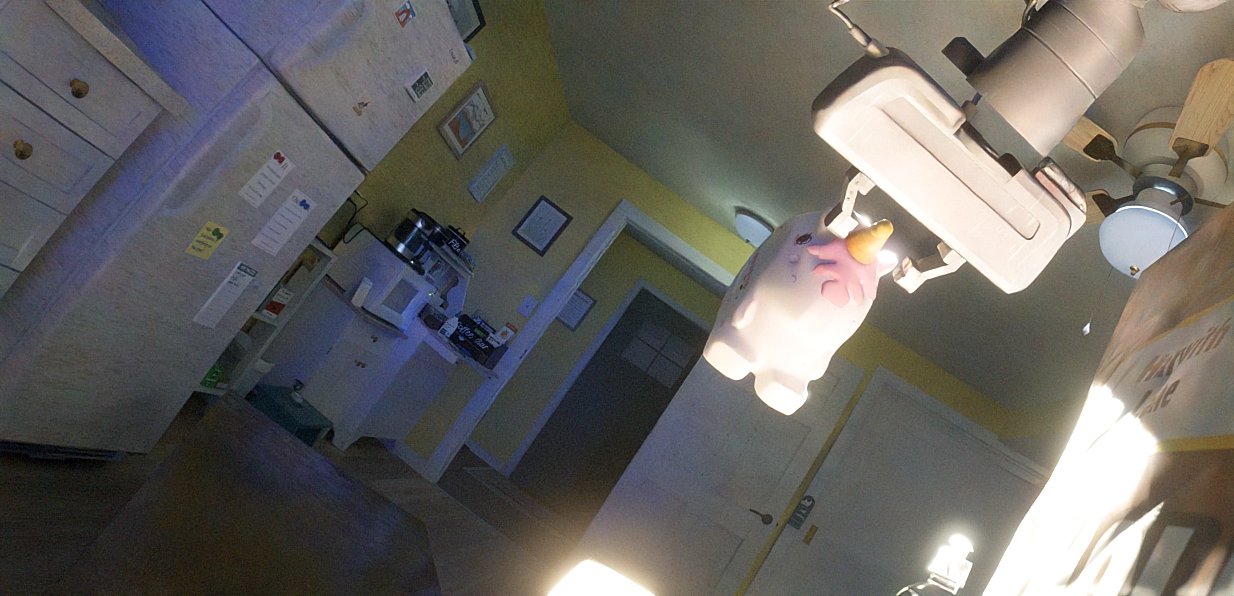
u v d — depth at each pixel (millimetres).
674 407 4079
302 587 814
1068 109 467
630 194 4569
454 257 3627
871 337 4712
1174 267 216
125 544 552
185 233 1156
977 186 493
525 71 3678
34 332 852
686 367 6061
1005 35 2057
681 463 3937
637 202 4564
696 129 3660
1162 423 121
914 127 471
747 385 4238
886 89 453
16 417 818
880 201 3251
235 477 944
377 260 2751
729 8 2637
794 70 2750
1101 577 101
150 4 1170
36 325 860
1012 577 131
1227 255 179
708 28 2823
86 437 1020
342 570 967
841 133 459
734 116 3317
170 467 786
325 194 1601
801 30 2524
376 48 1527
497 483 4678
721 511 3850
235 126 1185
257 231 1392
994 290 3402
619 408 5734
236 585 679
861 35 457
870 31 2341
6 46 688
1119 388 161
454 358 3165
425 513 2893
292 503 1044
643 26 3085
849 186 480
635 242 6356
